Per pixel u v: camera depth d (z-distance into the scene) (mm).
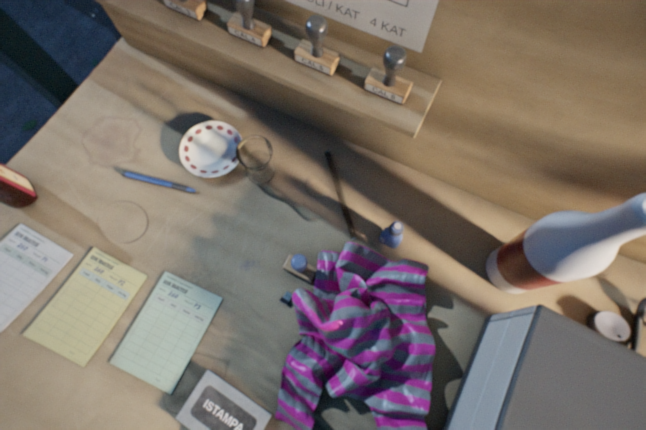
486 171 605
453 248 648
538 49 396
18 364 596
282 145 718
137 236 660
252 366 588
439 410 566
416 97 476
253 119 738
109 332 608
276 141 721
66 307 619
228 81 735
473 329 604
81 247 654
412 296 608
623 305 617
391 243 621
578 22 362
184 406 558
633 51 368
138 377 583
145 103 751
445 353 592
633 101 406
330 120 684
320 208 675
